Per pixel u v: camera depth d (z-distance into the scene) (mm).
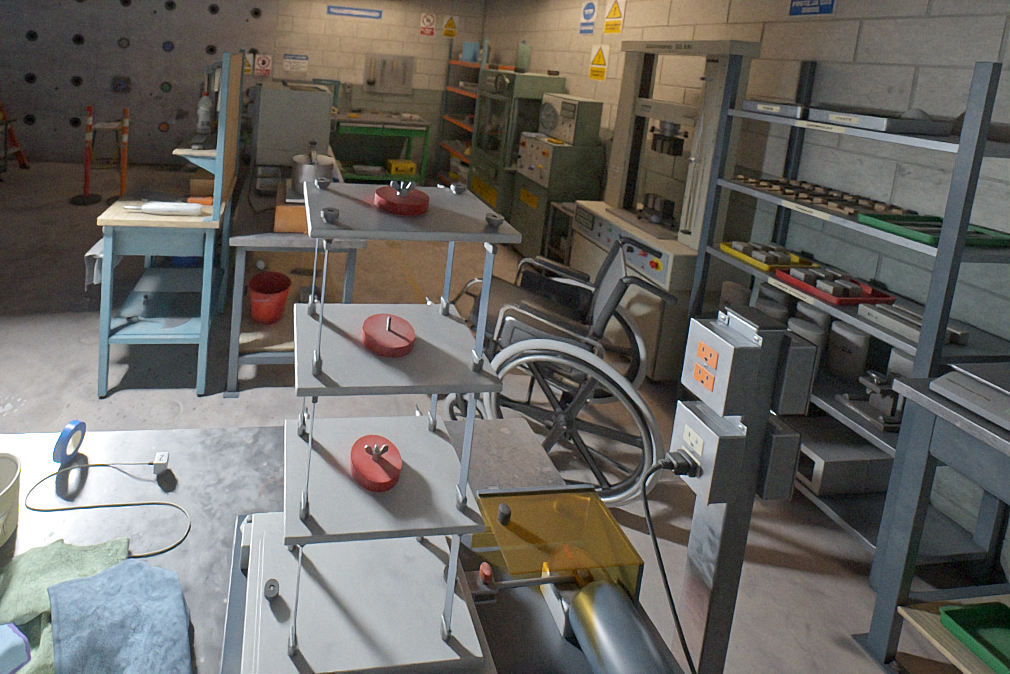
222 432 1009
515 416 2039
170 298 2239
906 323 1468
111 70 5164
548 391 1697
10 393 1938
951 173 1640
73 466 901
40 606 646
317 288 2562
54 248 3207
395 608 630
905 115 1610
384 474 609
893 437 1478
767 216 2242
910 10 1781
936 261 1367
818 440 1706
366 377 544
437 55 5637
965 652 1155
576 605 664
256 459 951
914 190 1732
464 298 2993
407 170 5159
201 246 1981
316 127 3084
